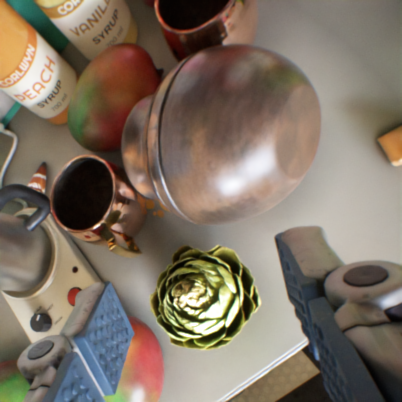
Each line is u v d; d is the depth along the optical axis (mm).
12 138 572
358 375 64
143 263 464
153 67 411
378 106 359
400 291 77
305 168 314
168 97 300
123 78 394
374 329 72
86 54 468
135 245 440
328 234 374
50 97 469
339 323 75
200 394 425
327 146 378
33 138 553
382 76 359
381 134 357
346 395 64
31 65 424
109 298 135
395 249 349
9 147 574
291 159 297
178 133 295
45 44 435
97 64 407
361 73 367
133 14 486
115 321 135
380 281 80
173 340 390
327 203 375
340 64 376
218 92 278
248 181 295
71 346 115
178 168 307
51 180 535
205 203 319
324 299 84
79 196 463
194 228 437
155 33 470
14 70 417
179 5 404
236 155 284
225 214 328
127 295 472
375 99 361
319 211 378
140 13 481
